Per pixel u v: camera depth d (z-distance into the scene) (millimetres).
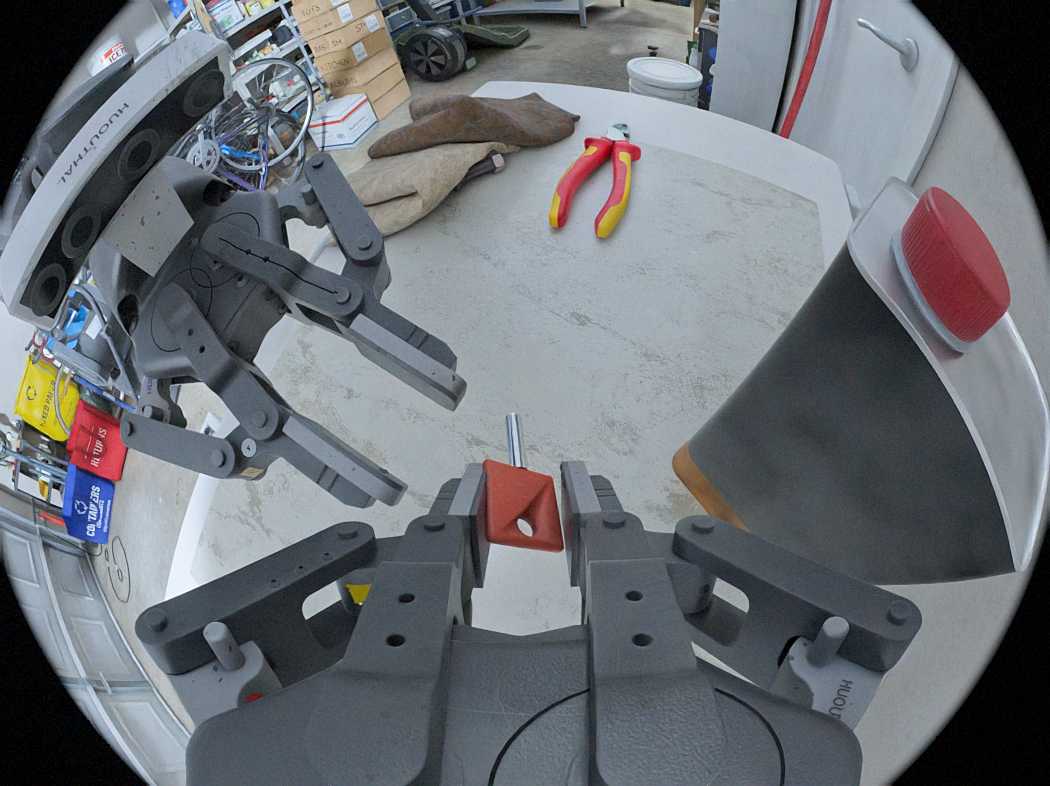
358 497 98
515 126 320
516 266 301
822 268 262
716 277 272
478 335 281
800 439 97
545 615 202
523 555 218
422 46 1983
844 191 299
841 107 426
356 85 1853
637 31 2494
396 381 277
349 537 71
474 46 2529
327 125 1881
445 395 106
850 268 54
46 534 813
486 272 303
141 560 1143
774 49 738
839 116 446
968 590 78
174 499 1250
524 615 203
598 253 295
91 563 1165
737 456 140
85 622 699
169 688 834
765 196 301
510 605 207
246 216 107
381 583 51
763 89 925
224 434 288
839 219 283
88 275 1051
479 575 88
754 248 278
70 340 1021
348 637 64
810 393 83
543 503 114
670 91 1133
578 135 367
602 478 113
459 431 255
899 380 52
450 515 83
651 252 289
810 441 92
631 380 251
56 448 1169
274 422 93
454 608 53
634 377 251
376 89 1958
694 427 232
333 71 1748
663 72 1131
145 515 1242
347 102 1840
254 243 99
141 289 89
